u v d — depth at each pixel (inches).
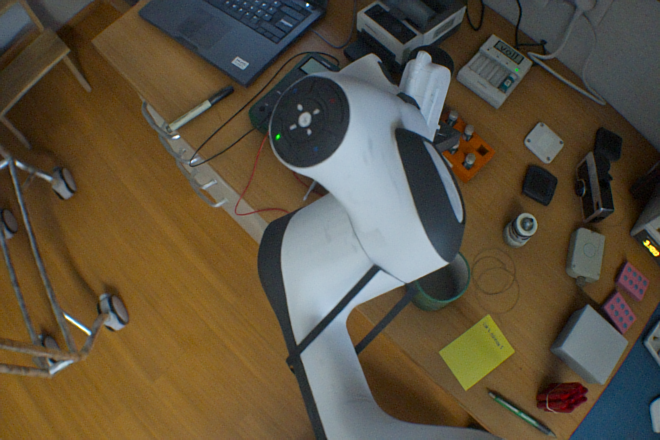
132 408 55.59
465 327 28.98
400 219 14.00
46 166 66.54
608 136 32.18
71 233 63.06
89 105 69.62
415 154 14.41
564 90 34.23
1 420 54.39
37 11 66.43
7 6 53.30
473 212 31.28
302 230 15.81
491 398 27.53
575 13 29.28
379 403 55.58
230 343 58.21
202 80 34.94
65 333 47.99
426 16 33.11
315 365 14.46
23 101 70.73
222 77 34.96
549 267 29.98
